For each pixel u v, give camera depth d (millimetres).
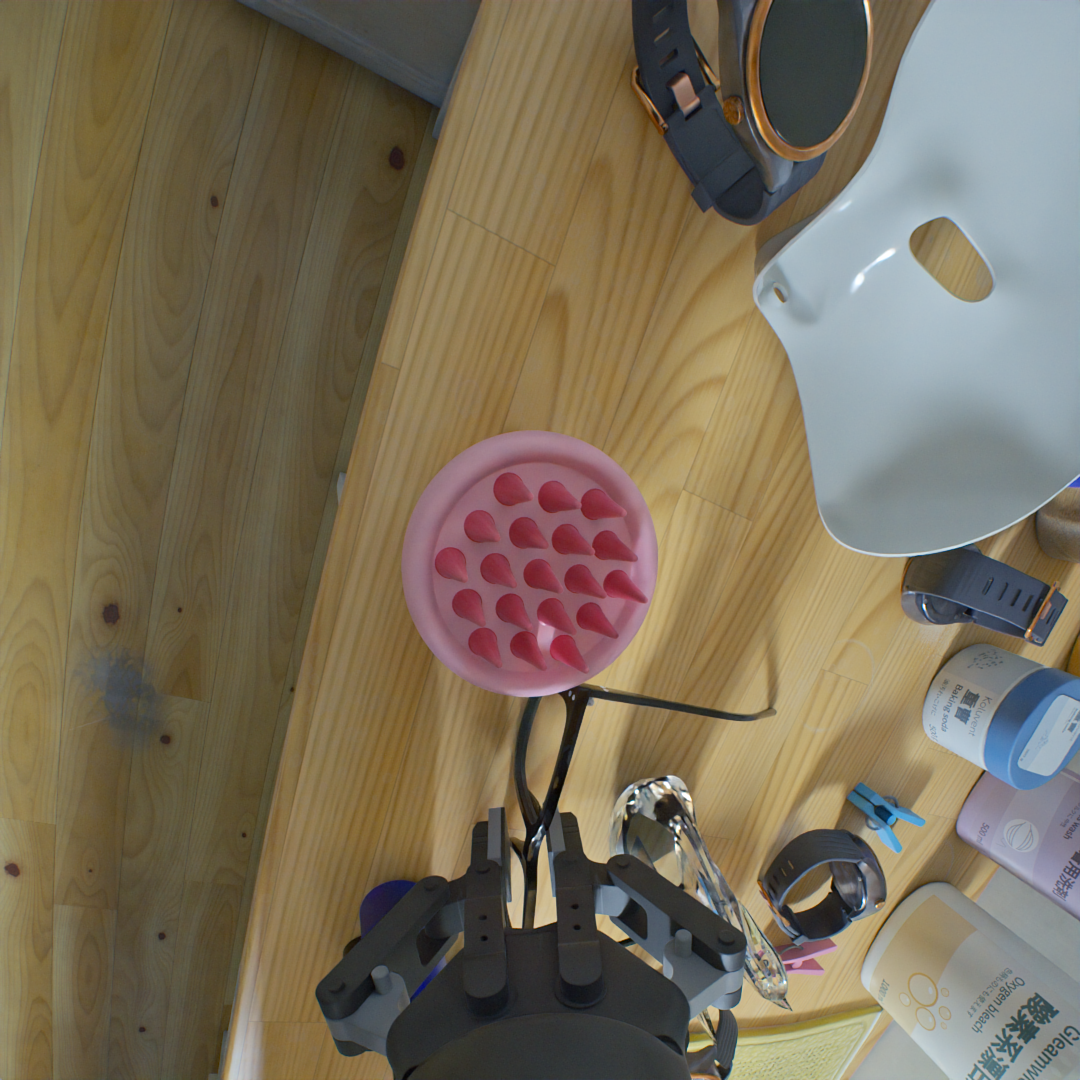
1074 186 176
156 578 913
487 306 194
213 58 675
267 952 273
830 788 354
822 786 351
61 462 807
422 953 211
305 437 902
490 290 193
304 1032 301
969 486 225
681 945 185
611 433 226
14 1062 1177
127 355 782
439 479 173
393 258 840
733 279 216
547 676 210
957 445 226
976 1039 364
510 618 188
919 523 232
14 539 824
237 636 990
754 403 239
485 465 172
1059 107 165
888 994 428
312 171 763
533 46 166
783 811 348
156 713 996
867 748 350
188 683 994
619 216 195
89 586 884
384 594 224
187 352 806
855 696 329
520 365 206
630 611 210
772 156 153
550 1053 125
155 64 658
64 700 937
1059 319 195
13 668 892
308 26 674
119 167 692
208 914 1187
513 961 182
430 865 282
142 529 878
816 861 331
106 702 961
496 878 215
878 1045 530
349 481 205
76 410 788
